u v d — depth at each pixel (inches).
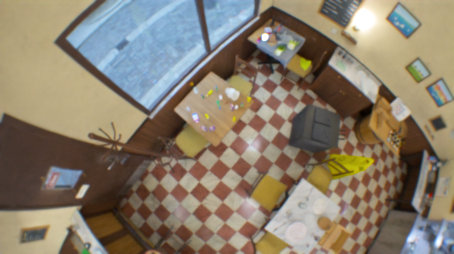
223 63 95.13
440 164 48.69
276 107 109.00
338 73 80.31
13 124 14.10
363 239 74.89
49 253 30.98
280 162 97.45
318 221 57.91
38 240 23.74
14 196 14.90
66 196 40.36
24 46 11.43
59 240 39.57
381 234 67.46
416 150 72.90
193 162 98.32
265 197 74.85
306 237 57.73
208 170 96.72
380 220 77.96
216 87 77.37
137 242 73.67
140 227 83.74
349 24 63.50
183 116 77.08
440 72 32.37
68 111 30.45
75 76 27.81
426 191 50.60
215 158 99.01
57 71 22.30
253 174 95.57
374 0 42.57
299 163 96.83
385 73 66.15
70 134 34.18
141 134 70.41
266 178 77.83
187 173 96.15
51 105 24.43
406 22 36.02
